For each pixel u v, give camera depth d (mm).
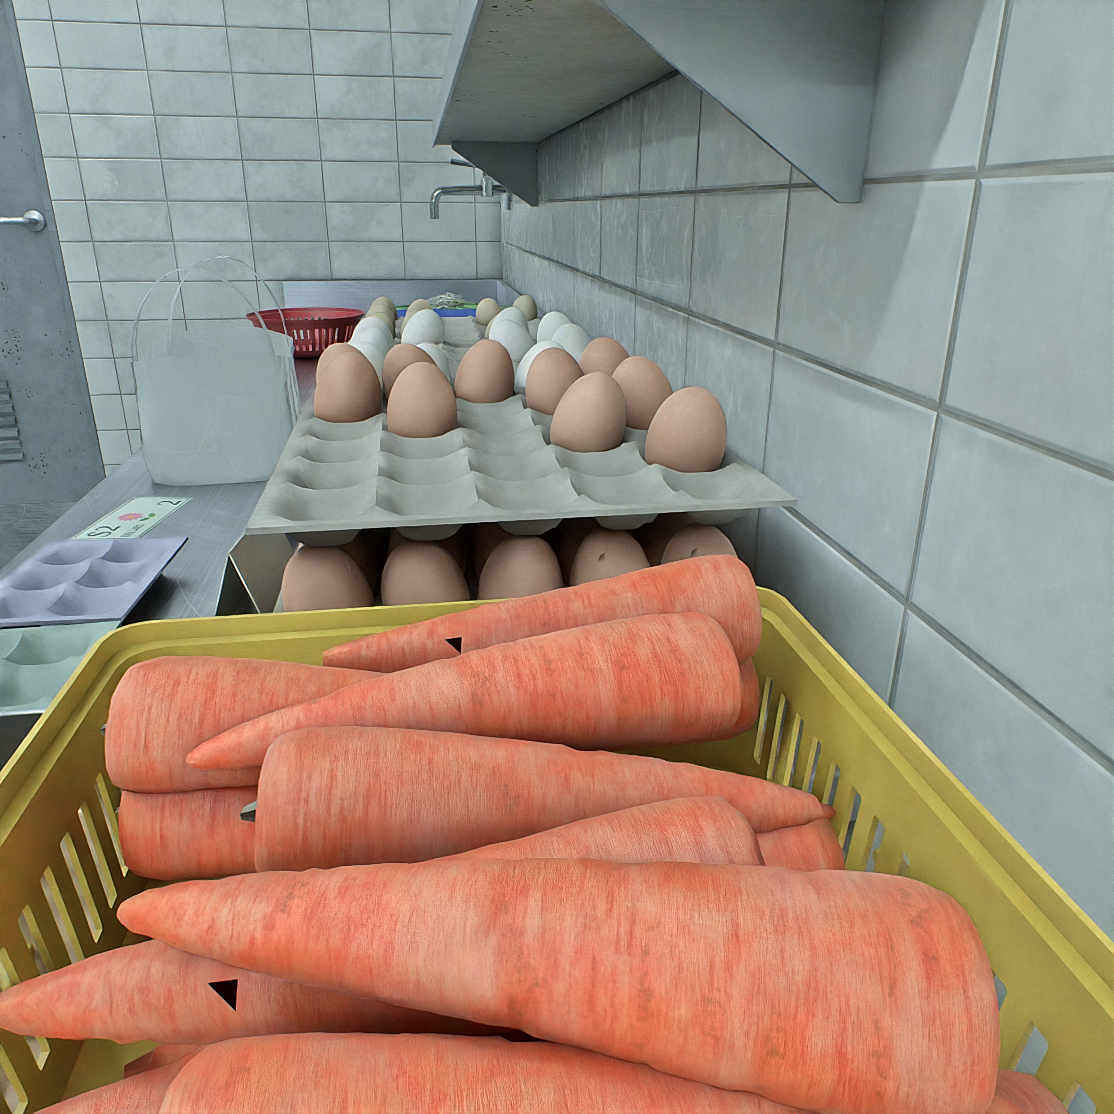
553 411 596
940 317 398
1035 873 185
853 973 120
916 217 413
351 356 576
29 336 2421
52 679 538
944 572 405
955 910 129
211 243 2310
